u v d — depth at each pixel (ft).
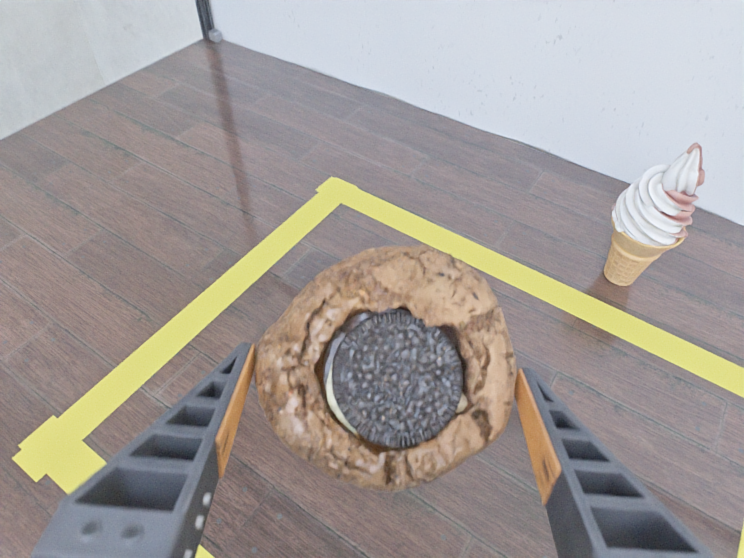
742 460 1.563
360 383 0.551
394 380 0.552
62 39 4.600
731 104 2.023
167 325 1.873
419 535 1.416
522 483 1.514
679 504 1.476
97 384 1.710
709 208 2.329
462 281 0.560
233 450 1.569
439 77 2.697
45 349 1.799
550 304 1.961
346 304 0.550
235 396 0.510
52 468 1.522
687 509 1.466
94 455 1.551
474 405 0.543
